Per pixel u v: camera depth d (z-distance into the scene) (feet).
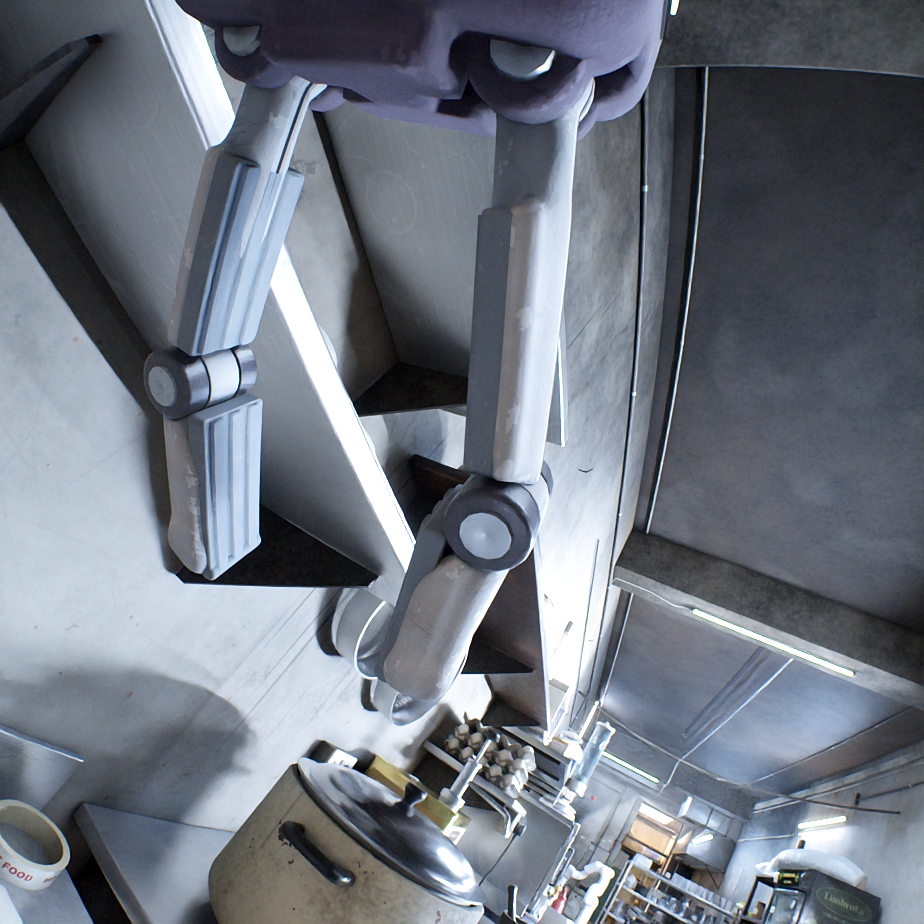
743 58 3.379
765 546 8.997
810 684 11.035
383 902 1.288
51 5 0.463
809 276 5.311
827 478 7.070
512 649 3.900
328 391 0.842
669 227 6.095
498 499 0.179
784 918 8.653
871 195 4.207
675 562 10.370
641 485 10.148
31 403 1.074
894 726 9.854
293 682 2.370
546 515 5.024
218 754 2.038
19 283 0.961
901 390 5.370
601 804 27.136
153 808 1.766
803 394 6.451
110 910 1.355
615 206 4.108
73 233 1.028
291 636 2.256
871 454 6.261
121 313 1.209
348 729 2.995
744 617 9.067
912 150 3.624
